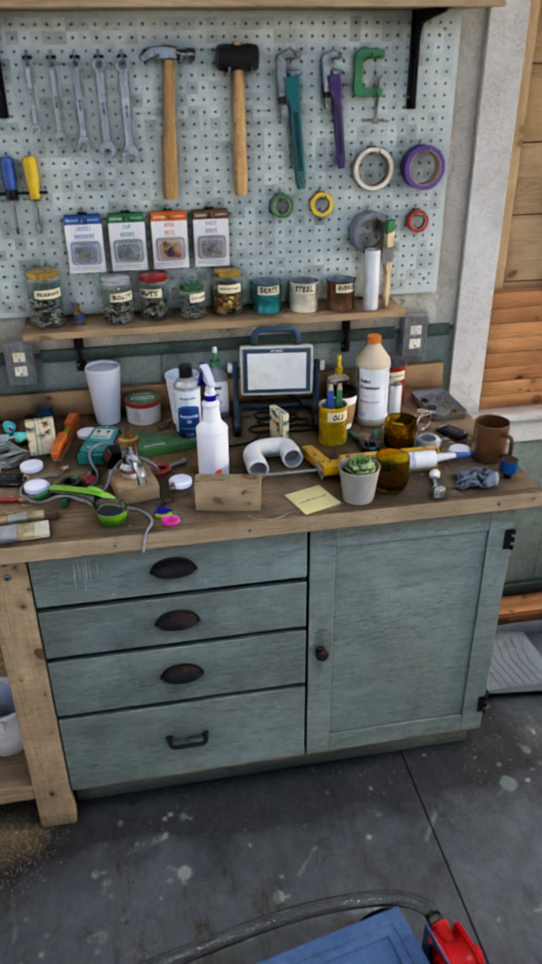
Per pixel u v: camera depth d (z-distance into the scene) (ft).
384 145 6.414
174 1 5.080
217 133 6.140
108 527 5.429
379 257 6.545
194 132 6.107
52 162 6.024
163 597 5.862
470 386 7.649
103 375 6.582
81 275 6.465
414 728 7.032
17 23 5.559
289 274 6.781
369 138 6.366
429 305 7.237
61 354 6.801
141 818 6.849
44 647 5.861
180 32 5.768
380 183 6.454
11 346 6.589
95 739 6.392
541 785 7.124
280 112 6.074
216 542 5.693
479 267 7.079
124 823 6.807
